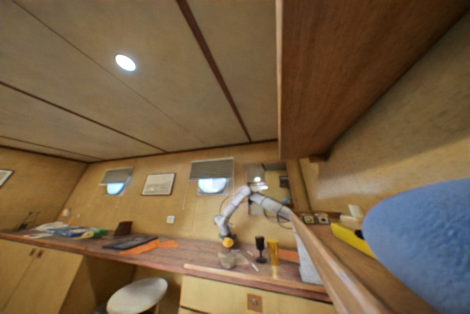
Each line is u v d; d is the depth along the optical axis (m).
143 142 1.498
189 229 1.247
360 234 0.120
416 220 0.069
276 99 0.855
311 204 0.999
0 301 0.963
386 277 0.130
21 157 1.695
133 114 1.008
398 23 0.153
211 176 1.345
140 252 0.887
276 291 0.565
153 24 0.488
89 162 2.308
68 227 1.497
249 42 0.544
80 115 1.014
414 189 0.092
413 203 0.078
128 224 1.291
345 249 0.201
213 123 1.128
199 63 0.628
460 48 0.153
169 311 1.005
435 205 0.068
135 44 0.551
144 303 0.759
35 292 0.909
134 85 0.750
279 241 1.000
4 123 1.129
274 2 0.433
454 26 0.155
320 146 0.513
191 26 0.490
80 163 2.203
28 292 0.926
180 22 0.482
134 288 0.877
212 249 0.949
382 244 0.082
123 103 0.892
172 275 1.112
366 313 0.061
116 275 1.087
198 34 0.513
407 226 0.071
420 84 0.197
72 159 2.118
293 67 0.205
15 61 0.619
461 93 0.158
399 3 0.138
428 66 0.185
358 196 0.393
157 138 1.409
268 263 0.744
